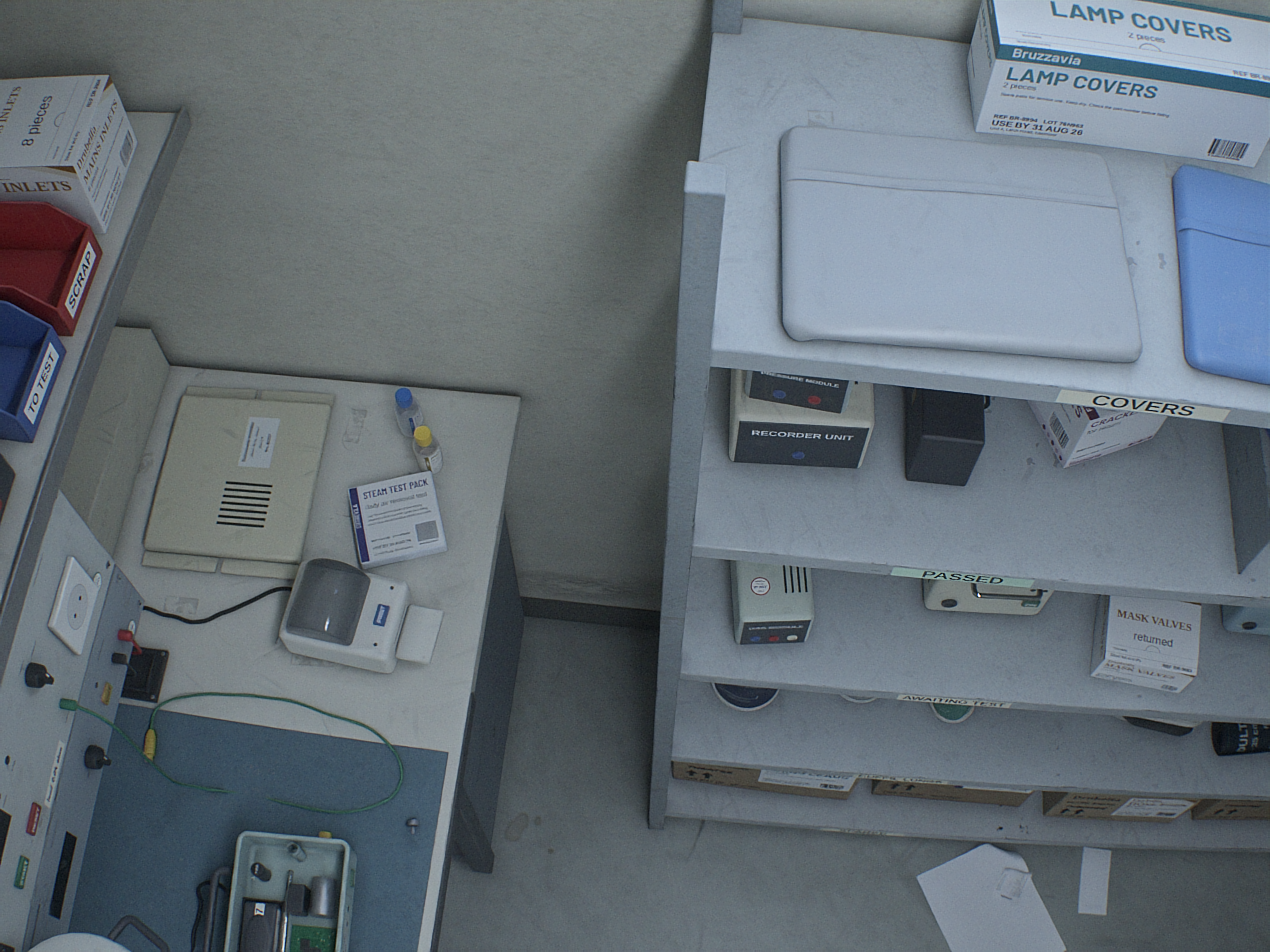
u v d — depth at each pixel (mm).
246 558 1880
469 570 1890
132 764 1740
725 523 1460
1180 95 1157
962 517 1466
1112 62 1134
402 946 1634
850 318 1105
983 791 2410
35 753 1301
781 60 1277
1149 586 1426
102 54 1449
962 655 1812
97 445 1853
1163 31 1151
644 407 2036
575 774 2661
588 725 2711
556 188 1607
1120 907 2520
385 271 1794
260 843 1659
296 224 1718
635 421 2075
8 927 1237
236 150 1592
